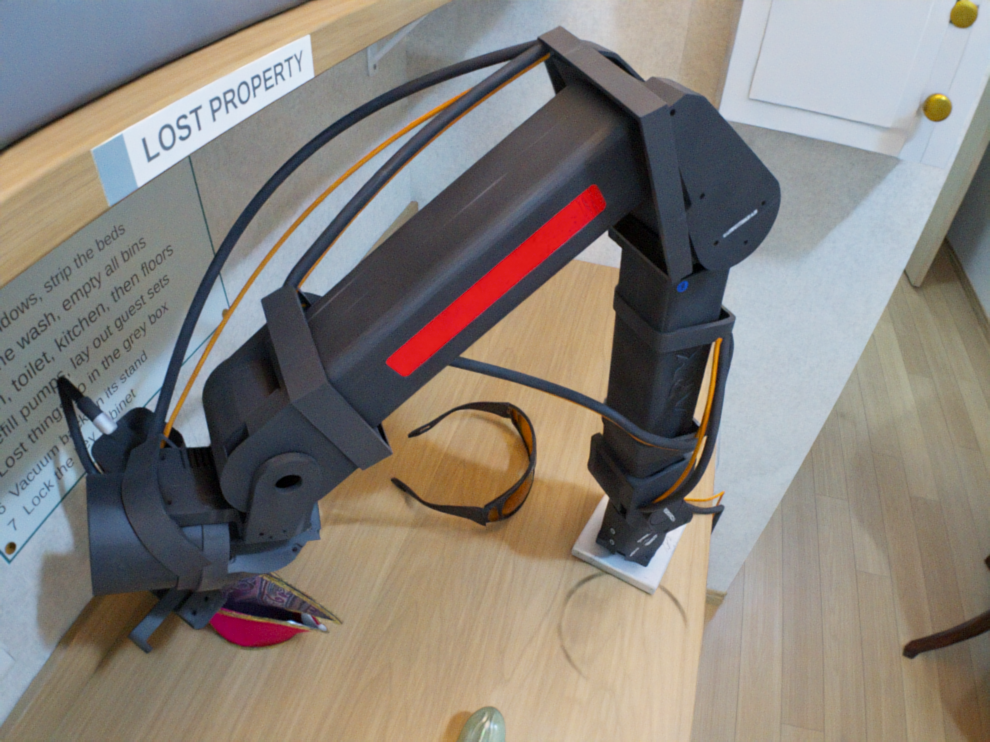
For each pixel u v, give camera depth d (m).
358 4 0.257
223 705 0.474
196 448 0.325
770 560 1.569
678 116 0.249
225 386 0.297
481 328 0.297
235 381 0.296
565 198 0.271
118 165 0.155
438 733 0.471
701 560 0.597
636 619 0.550
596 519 0.612
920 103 0.610
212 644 0.511
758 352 0.996
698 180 0.278
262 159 0.596
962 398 2.055
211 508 0.298
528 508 0.636
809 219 0.834
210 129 0.186
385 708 0.483
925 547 1.597
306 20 0.234
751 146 0.796
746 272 0.914
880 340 2.279
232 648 0.511
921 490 1.747
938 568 1.547
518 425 0.697
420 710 0.483
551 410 0.739
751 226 0.316
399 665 0.511
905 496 1.729
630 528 0.547
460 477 0.661
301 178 0.673
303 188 0.683
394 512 0.625
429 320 0.280
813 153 0.776
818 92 0.638
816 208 0.821
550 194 0.267
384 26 0.281
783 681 1.330
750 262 0.902
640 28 0.744
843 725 1.249
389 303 0.275
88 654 0.470
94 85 0.160
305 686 0.492
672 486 0.448
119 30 0.162
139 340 0.486
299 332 0.283
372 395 0.292
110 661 0.490
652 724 0.480
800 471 1.793
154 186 0.462
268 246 0.644
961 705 1.265
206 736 0.454
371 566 0.579
